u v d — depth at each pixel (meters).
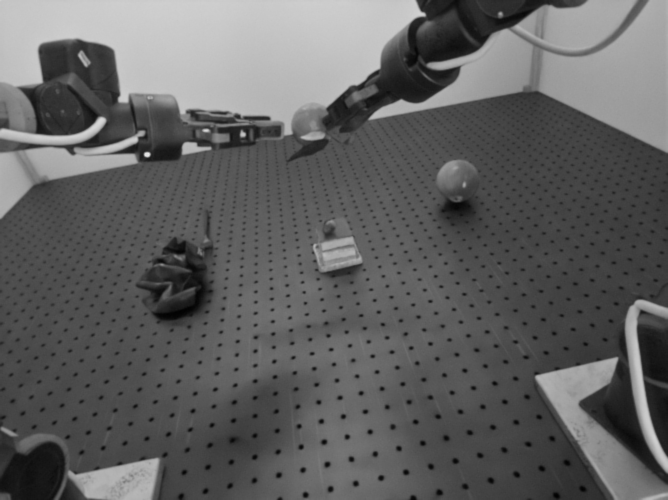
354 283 0.675
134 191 1.086
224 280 0.728
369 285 0.667
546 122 1.088
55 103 0.375
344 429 0.474
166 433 0.500
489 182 0.877
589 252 0.659
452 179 0.782
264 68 1.161
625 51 0.931
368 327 0.594
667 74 0.839
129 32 1.068
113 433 0.510
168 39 1.089
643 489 0.370
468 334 0.561
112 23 1.052
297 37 1.131
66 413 0.543
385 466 0.434
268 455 0.461
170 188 1.071
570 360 0.506
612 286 0.594
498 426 0.452
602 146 0.940
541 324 0.557
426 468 0.427
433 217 0.799
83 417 0.535
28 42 1.047
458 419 0.465
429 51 0.412
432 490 0.409
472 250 0.703
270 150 1.188
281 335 0.605
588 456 0.399
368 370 0.535
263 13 1.089
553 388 0.461
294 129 0.581
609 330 0.534
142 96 0.463
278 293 0.681
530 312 0.576
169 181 1.108
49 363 0.621
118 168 1.241
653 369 0.342
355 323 0.604
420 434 0.457
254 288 0.699
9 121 0.336
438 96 1.274
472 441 0.443
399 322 0.594
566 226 0.721
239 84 1.174
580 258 0.650
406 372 0.525
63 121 0.383
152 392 0.553
